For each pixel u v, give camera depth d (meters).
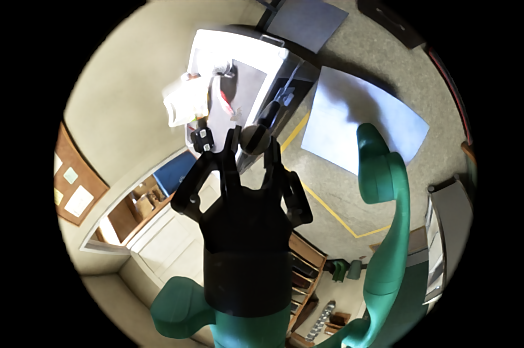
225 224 0.092
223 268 0.064
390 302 0.077
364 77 0.475
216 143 0.595
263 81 0.306
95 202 0.311
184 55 0.384
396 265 0.105
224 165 0.110
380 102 0.276
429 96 0.210
